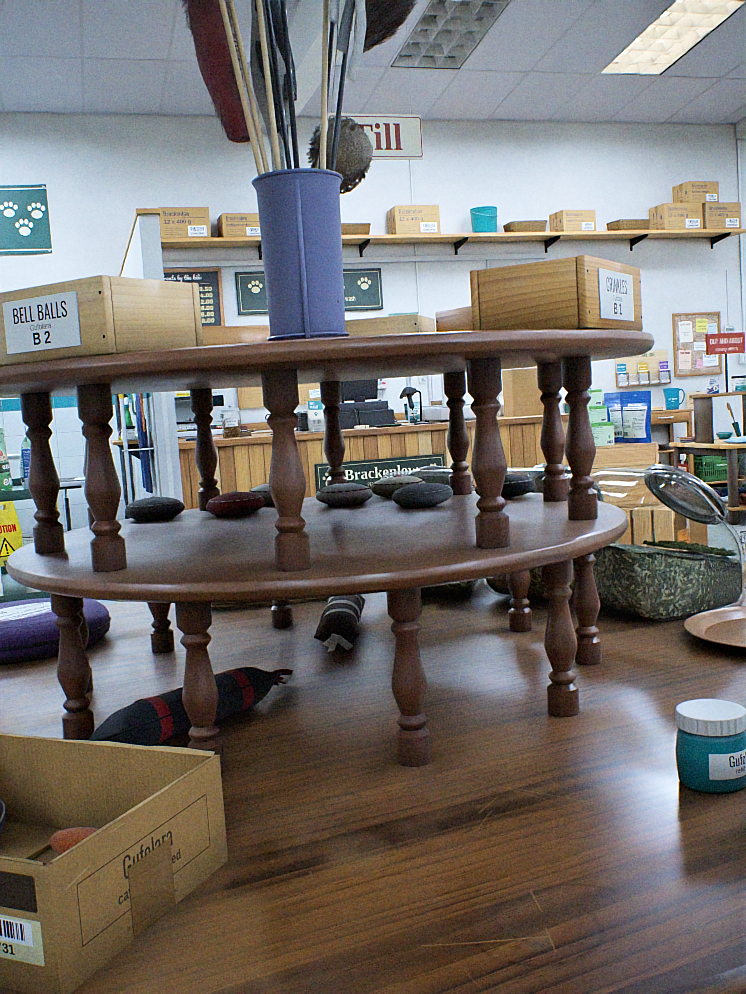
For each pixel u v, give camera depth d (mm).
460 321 1421
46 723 1157
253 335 1495
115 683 1310
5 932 616
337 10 1133
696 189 9353
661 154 9553
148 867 683
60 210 8043
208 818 753
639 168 9497
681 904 668
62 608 1062
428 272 8969
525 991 582
